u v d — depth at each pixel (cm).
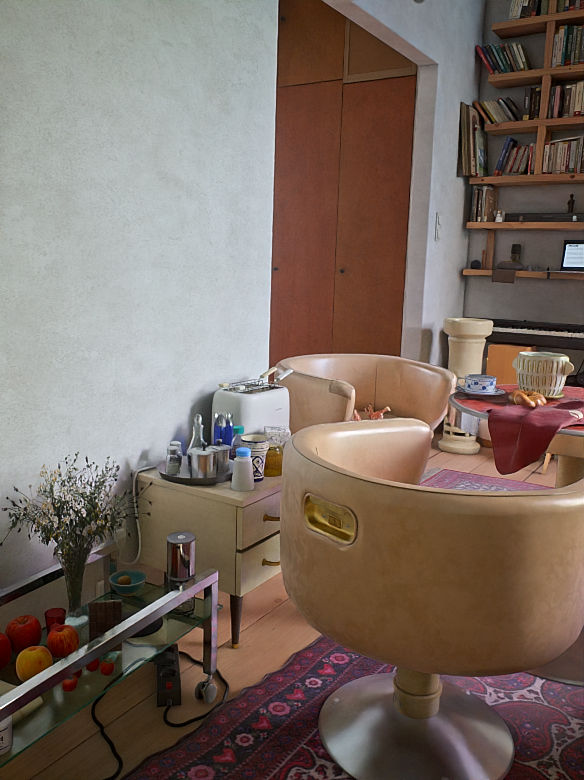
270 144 235.8
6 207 155.0
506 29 426.2
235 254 226.7
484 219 445.9
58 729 157.6
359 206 446.1
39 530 150.2
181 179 201.2
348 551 127.1
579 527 123.9
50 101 161.3
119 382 190.0
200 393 219.8
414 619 122.5
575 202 432.7
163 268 199.2
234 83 216.2
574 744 157.5
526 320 457.4
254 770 146.0
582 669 183.1
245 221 229.1
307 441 153.4
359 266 451.4
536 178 424.3
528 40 435.8
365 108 435.7
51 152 163.2
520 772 148.1
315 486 132.3
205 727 159.1
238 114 219.6
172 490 191.0
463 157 432.7
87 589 188.9
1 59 149.9
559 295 444.5
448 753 146.6
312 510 136.7
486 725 157.5
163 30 188.5
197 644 194.8
